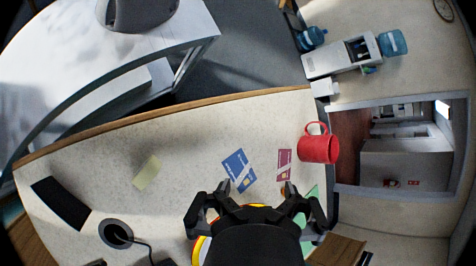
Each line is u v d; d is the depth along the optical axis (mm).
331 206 2130
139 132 221
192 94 1014
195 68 1026
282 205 145
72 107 426
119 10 190
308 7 1606
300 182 435
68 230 119
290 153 409
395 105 5168
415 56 760
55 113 180
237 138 321
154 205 226
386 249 1061
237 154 319
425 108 2371
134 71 601
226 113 310
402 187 1904
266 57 1405
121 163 202
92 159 173
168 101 925
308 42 1595
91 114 504
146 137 227
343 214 2028
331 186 2086
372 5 918
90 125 550
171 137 251
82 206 143
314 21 1642
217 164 295
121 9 190
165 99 914
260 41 1377
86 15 178
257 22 1377
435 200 671
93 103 493
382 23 938
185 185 259
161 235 224
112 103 586
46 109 149
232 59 1195
